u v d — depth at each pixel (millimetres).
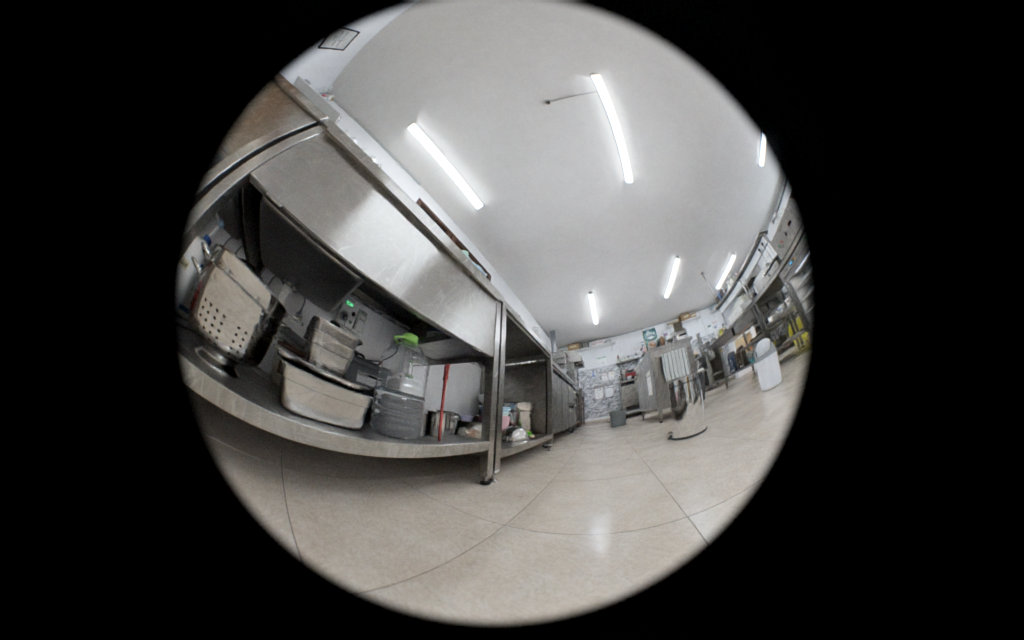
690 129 503
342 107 632
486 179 1669
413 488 382
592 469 586
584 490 384
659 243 1985
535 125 1118
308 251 335
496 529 215
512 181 1675
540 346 1575
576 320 4013
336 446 203
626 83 464
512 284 3123
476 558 110
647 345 1838
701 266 2064
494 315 901
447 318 614
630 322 4000
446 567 77
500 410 736
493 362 792
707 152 578
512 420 1263
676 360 1400
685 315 3386
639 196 1508
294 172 177
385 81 570
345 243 334
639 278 2683
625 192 1527
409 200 529
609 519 176
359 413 315
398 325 1222
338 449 203
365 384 656
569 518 232
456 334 634
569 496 363
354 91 537
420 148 1318
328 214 288
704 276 2119
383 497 263
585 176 1498
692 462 230
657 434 842
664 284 2696
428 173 1581
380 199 437
